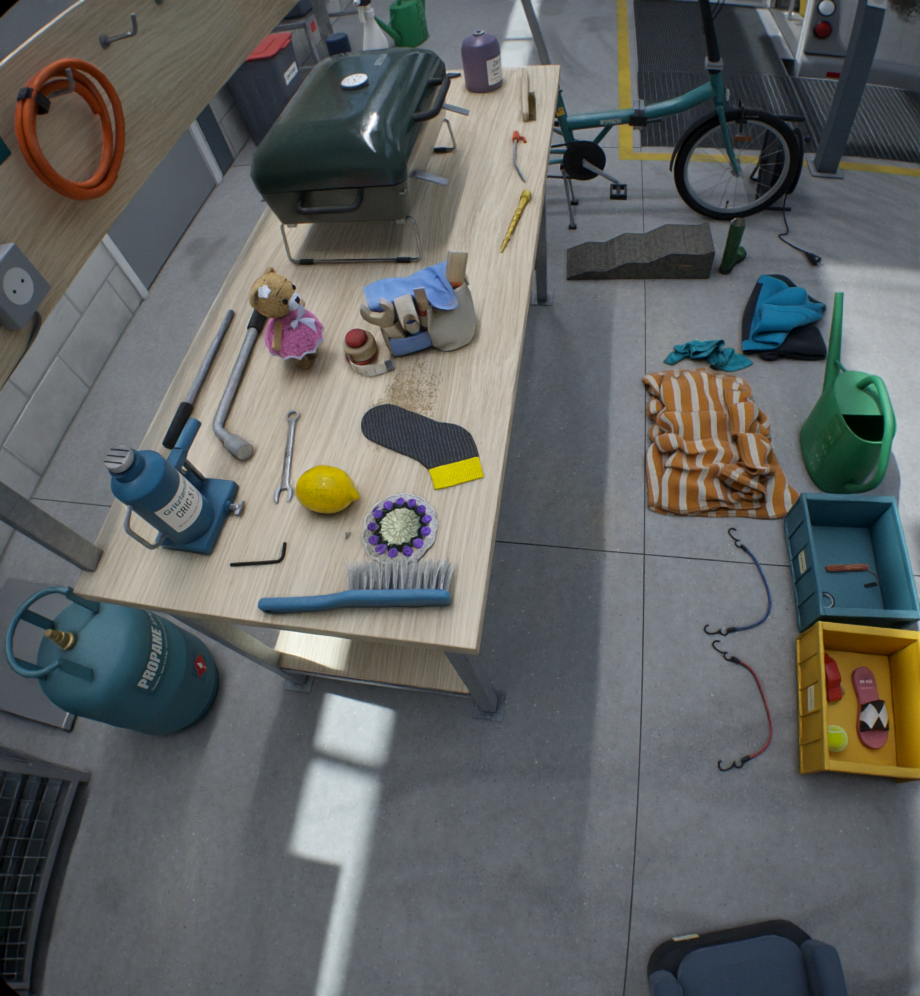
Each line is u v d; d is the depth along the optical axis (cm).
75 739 163.9
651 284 226.9
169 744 160.4
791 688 147.8
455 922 131.1
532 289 233.4
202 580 88.0
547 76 154.2
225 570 88.4
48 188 75.0
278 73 284.5
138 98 88.9
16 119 64.0
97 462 217.4
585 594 168.0
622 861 133.5
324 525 90.1
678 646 157.4
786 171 216.6
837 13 274.9
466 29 377.2
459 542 85.8
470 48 143.1
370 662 145.5
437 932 130.4
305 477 86.7
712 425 183.6
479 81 150.0
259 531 91.1
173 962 131.4
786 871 127.0
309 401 103.3
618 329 217.1
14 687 169.4
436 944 129.1
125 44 83.3
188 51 98.6
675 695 151.2
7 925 130.7
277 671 150.5
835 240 228.8
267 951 131.5
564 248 243.6
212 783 153.8
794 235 232.7
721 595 162.8
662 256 218.6
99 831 149.7
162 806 151.8
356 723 157.8
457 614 80.3
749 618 158.5
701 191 253.5
